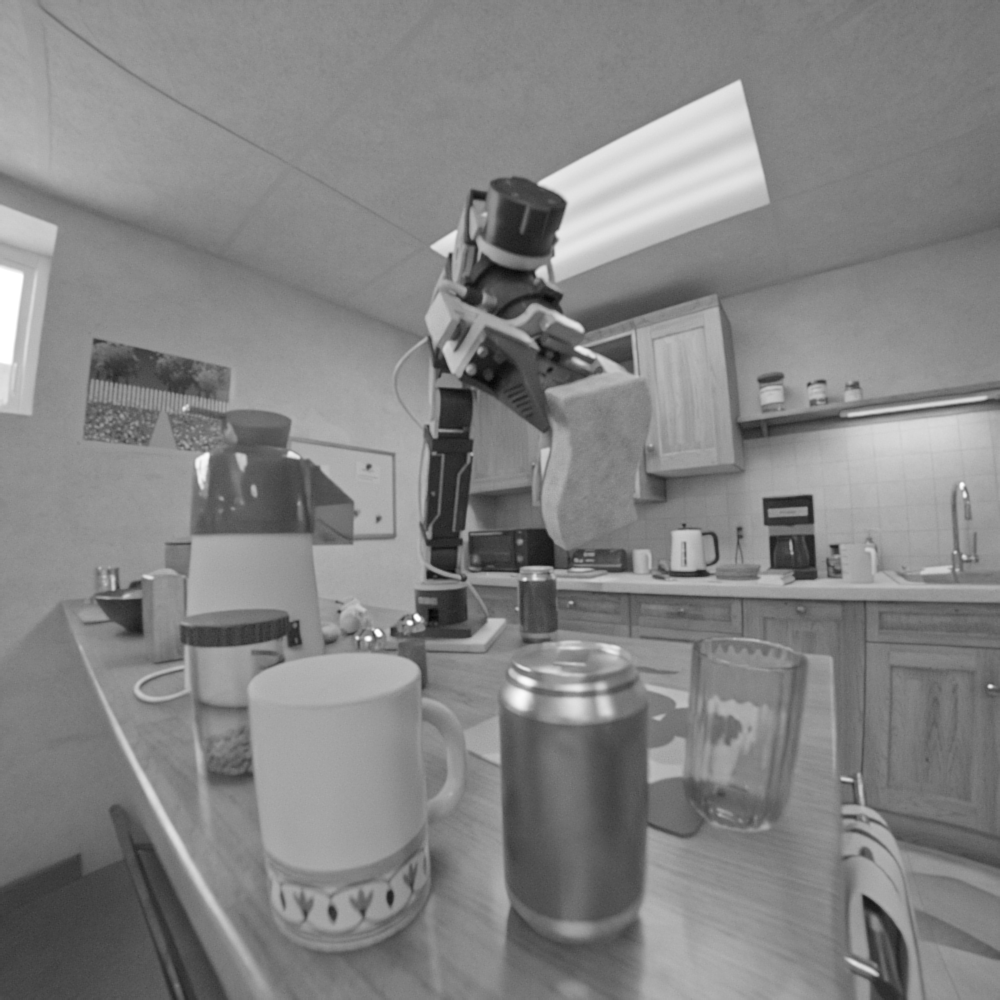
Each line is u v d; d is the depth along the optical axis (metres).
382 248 1.702
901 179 1.243
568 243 1.715
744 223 1.547
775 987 0.132
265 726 0.164
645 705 0.170
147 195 1.248
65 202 1.210
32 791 1.090
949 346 1.534
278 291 1.863
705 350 1.891
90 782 1.209
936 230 1.468
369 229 1.579
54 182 1.132
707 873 0.194
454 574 0.738
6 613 1.088
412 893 0.175
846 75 0.932
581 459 0.269
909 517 1.626
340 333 2.123
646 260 1.826
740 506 2.069
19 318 1.278
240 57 0.868
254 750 0.171
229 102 0.979
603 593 1.910
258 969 0.144
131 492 1.396
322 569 1.990
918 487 1.606
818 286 1.848
